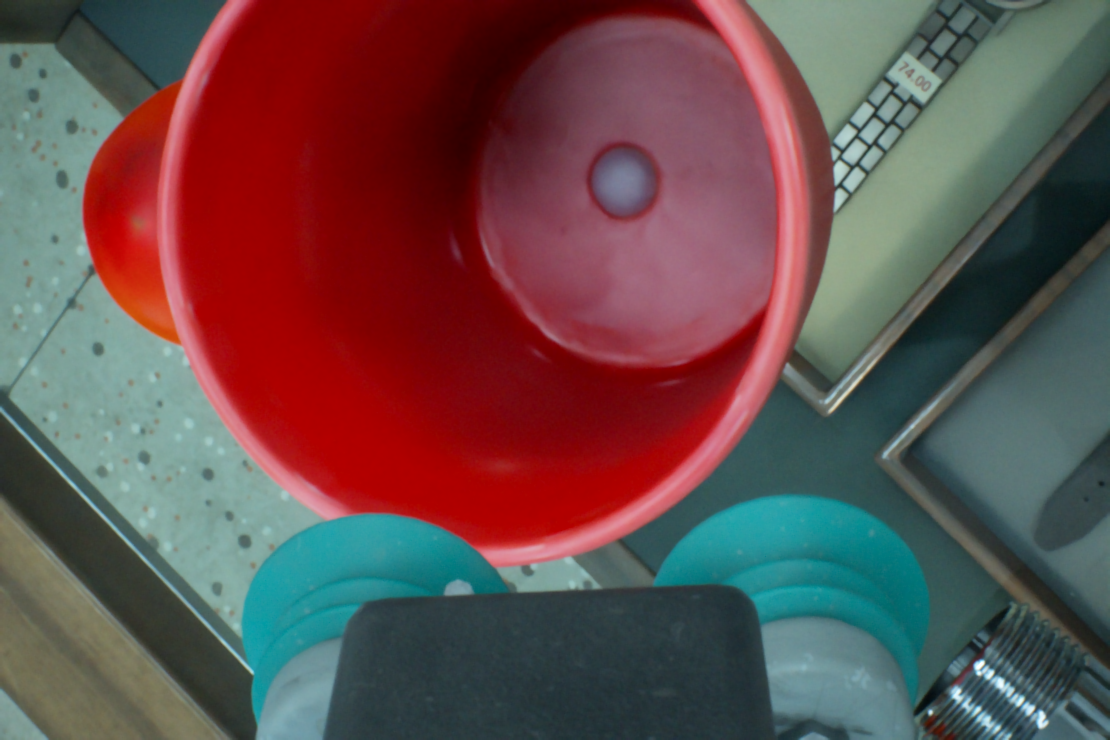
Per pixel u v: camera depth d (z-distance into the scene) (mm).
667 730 126
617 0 357
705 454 276
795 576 205
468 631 138
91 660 442
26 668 449
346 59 325
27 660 449
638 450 316
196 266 308
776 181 267
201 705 434
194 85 298
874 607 201
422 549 212
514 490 313
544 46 369
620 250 369
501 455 328
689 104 360
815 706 193
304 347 324
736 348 361
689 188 362
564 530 288
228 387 306
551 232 374
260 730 197
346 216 343
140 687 438
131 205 357
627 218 368
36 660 448
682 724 126
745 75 267
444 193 372
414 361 345
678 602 139
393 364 340
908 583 213
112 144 365
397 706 130
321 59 319
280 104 317
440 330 358
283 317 323
